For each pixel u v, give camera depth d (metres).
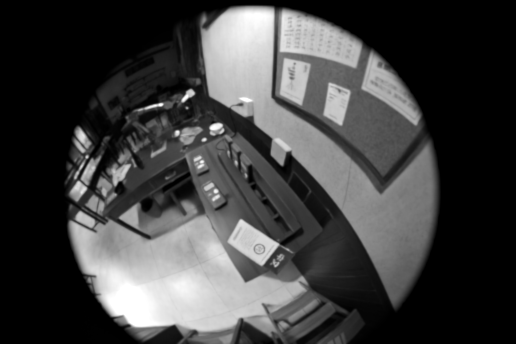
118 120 2.305
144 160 0.803
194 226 1.324
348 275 0.400
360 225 0.298
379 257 0.223
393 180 0.154
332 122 0.247
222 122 0.984
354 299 0.358
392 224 0.174
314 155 0.387
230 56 0.384
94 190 0.782
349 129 0.212
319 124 0.300
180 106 0.705
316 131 0.326
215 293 0.950
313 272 0.771
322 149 0.343
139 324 0.468
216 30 0.261
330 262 0.527
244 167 0.463
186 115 2.862
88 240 0.901
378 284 0.212
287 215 0.430
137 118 0.540
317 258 0.647
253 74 0.379
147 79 2.015
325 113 0.248
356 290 0.343
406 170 0.112
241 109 0.581
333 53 0.103
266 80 0.353
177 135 0.924
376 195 0.216
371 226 0.253
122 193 0.635
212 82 0.769
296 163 0.497
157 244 1.175
